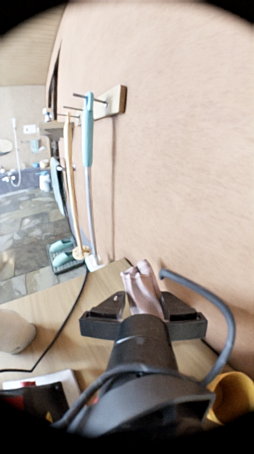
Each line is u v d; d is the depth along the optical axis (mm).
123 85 205
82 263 1213
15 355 136
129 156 268
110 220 437
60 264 1124
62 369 144
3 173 2310
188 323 120
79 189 703
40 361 144
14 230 1497
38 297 255
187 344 203
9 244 1272
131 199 304
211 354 179
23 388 65
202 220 173
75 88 451
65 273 1113
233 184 128
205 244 177
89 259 504
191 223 189
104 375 50
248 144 102
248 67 67
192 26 77
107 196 409
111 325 124
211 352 183
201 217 173
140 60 161
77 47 348
